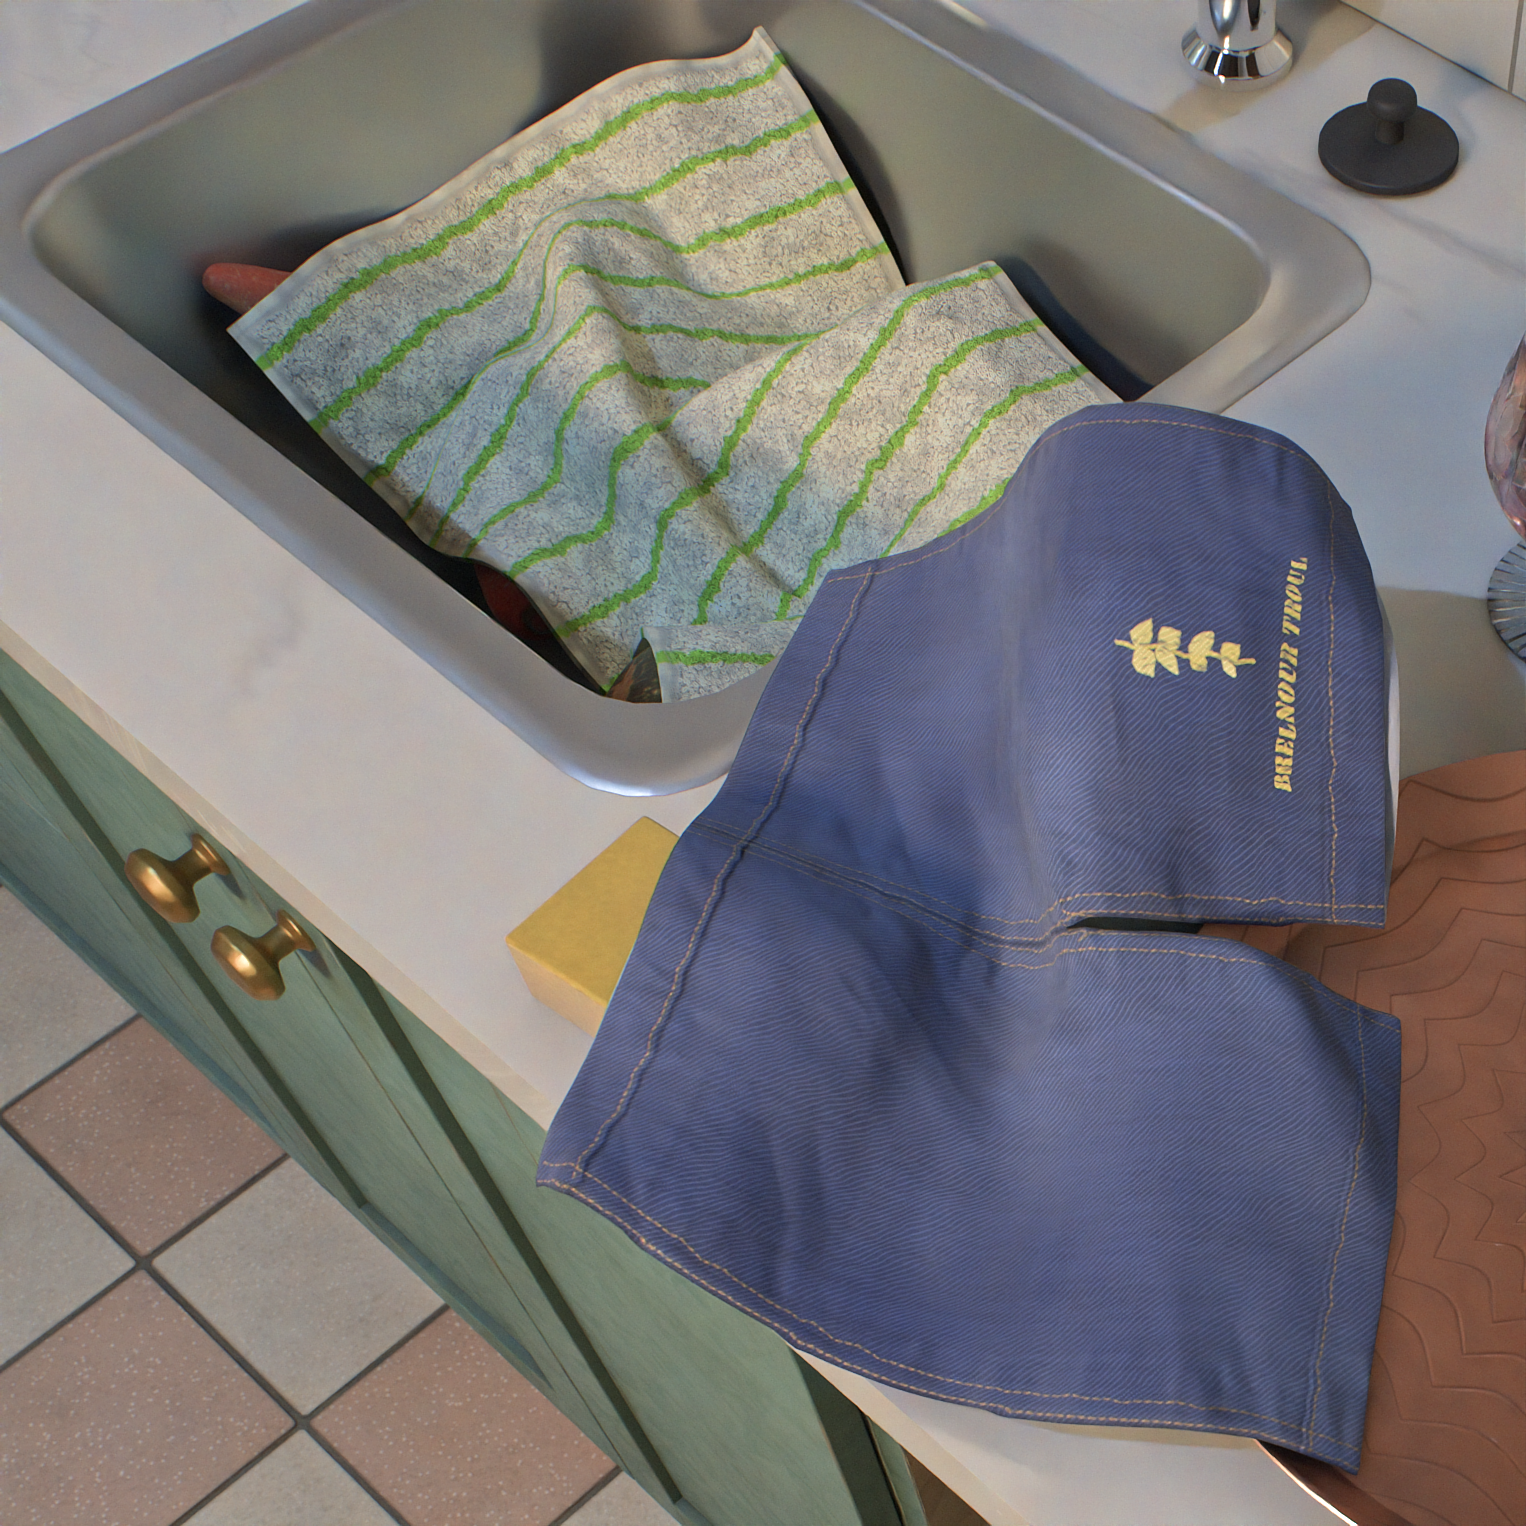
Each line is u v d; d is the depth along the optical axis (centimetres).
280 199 88.7
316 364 90.0
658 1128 57.9
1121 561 59.9
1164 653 59.8
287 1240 160.7
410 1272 159.7
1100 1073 60.6
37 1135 164.4
